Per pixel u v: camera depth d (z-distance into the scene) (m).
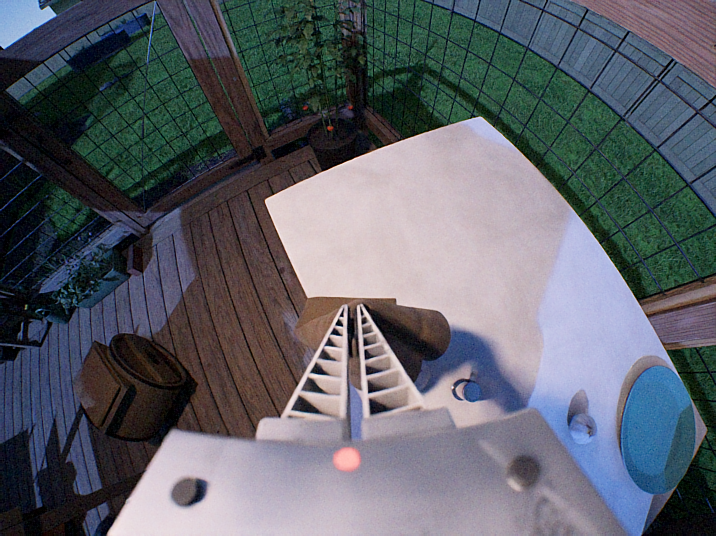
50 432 0.808
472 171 0.496
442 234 0.438
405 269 0.415
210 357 1.051
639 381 0.299
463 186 0.480
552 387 0.329
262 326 1.111
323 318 0.219
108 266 1.099
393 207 0.461
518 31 3.164
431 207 0.460
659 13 0.176
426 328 0.183
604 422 0.293
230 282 1.195
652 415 0.278
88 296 1.050
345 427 0.062
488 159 0.511
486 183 0.483
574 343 0.353
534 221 0.448
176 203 1.317
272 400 0.987
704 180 1.807
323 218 0.455
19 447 0.737
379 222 0.449
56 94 4.287
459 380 0.331
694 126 1.673
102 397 0.572
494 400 0.330
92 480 0.738
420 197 0.469
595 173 1.955
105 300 1.159
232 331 1.101
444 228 0.443
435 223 0.447
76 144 2.622
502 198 0.469
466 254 0.423
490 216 0.452
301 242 0.438
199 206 1.392
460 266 0.415
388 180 0.486
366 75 1.202
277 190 1.405
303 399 0.080
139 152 2.292
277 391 0.999
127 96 3.099
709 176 1.732
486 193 0.473
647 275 1.568
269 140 1.358
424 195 0.471
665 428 0.264
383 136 1.368
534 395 0.327
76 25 0.395
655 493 0.213
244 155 1.347
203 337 1.087
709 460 0.866
